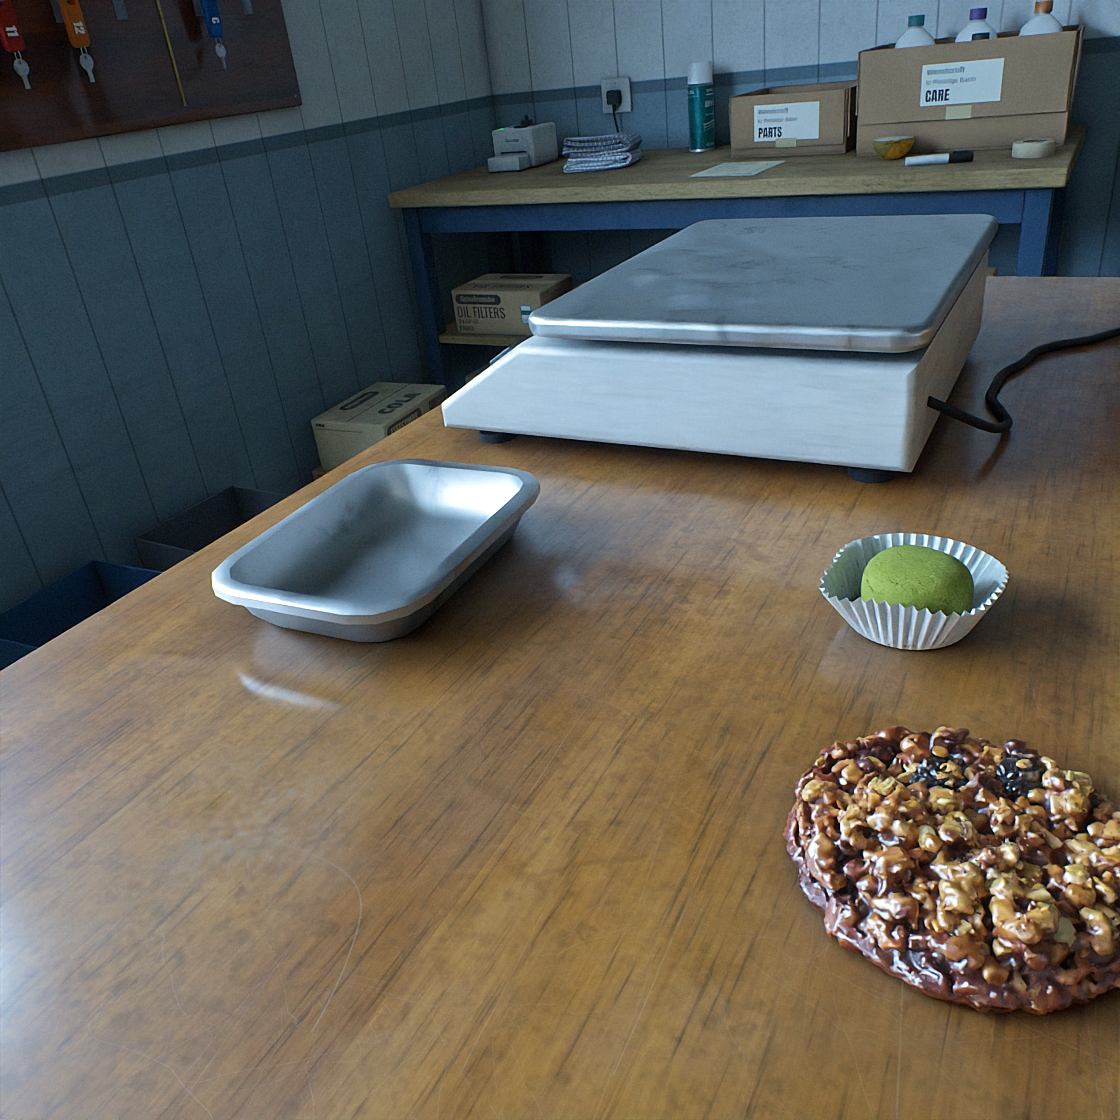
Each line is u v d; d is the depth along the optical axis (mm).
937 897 273
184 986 293
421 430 709
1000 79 1871
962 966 254
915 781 311
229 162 1983
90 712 429
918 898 273
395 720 400
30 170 1624
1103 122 2113
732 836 323
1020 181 1704
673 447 590
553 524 547
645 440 595
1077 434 580
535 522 552
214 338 2015
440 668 430
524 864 322
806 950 281
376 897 316
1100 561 451
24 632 1684
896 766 322
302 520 521
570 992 277
